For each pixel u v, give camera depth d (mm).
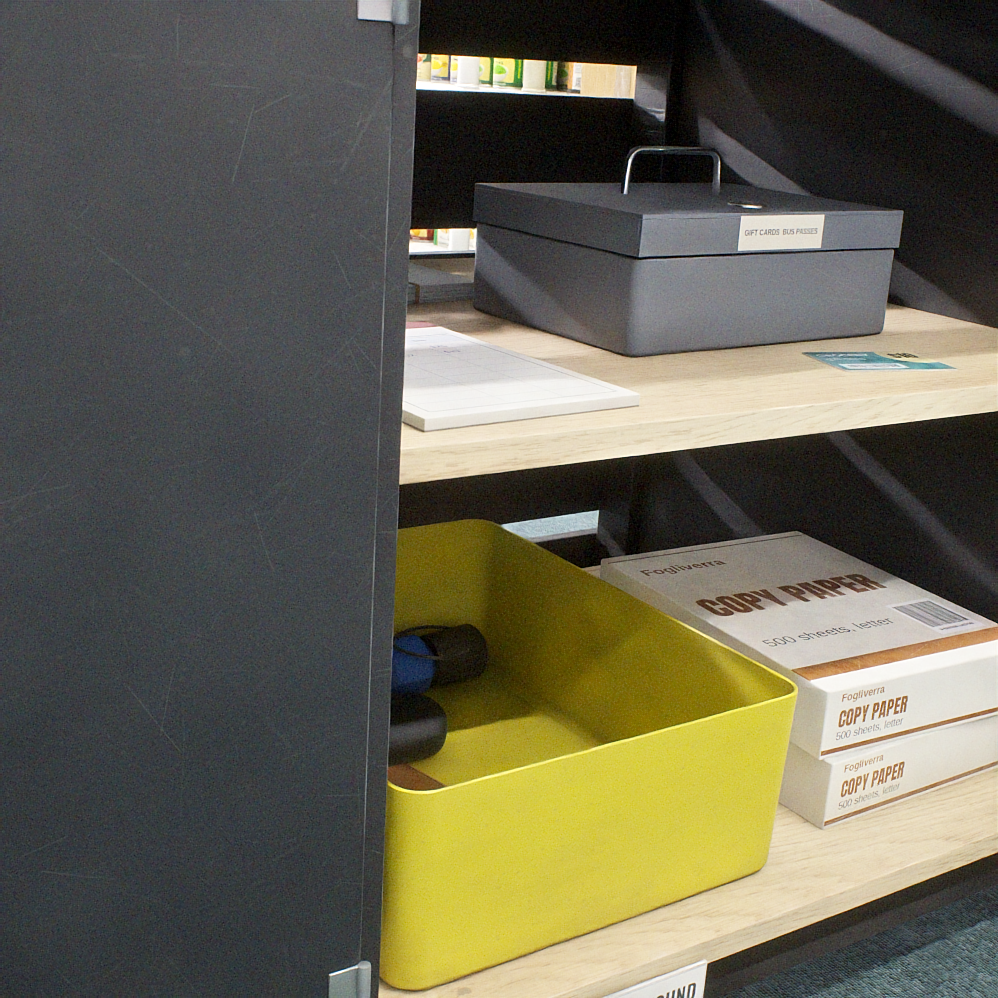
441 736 1044
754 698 944
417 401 727
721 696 971
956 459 1144
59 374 529
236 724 614
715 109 1335
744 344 953
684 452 1432
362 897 681
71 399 534
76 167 510
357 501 614
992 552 1124
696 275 909
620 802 836
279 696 622
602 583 1071
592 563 1568
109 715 580
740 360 914
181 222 537
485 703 1153
